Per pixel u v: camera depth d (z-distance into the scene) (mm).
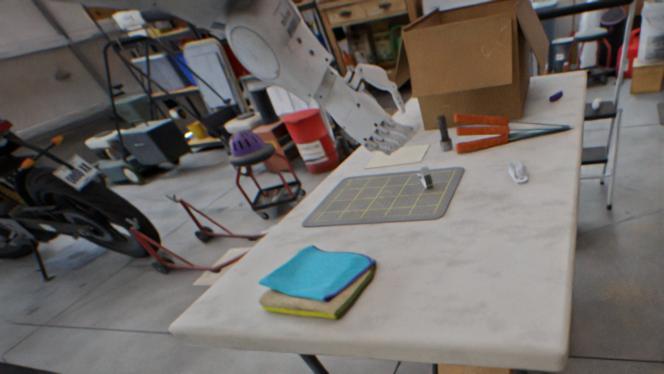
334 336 442
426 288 474
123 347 1770
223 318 500
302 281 490
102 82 3855
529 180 640
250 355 1583
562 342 378
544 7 3564
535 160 693
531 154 715
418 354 426
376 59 4440
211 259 2256
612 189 1873
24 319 2110
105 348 1788
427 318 434
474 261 498
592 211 1945
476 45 755
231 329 482
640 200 1944
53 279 2415
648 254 1627
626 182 2100
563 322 397
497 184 649
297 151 3426
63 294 2247
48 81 3493
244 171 3180
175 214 2875
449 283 474
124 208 2069
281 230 659
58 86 3562
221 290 550
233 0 432
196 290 2030
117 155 3498
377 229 604
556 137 755
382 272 515
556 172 644
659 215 1821
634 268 1578
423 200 645
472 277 475
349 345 441
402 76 892
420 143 861
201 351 1655
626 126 2661
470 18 985
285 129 3268
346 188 738
